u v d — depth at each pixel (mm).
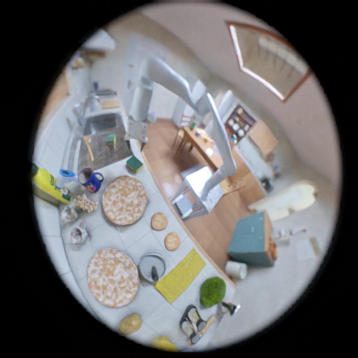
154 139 1972
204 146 1376
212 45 669
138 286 152
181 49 1028
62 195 107
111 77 757
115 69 692
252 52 511
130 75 1004
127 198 328
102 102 545
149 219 347
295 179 1117
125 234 256
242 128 2304
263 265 645
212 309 169
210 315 143
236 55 604
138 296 133
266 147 1754
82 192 209
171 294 186
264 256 630
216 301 180
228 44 481
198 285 248
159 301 151
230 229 1615
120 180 337
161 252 289
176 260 294
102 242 182
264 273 543
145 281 186
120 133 510
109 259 161
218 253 1181
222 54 790
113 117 607
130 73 968
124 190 337
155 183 462
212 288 223
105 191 269
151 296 154
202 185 707
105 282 102
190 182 659
